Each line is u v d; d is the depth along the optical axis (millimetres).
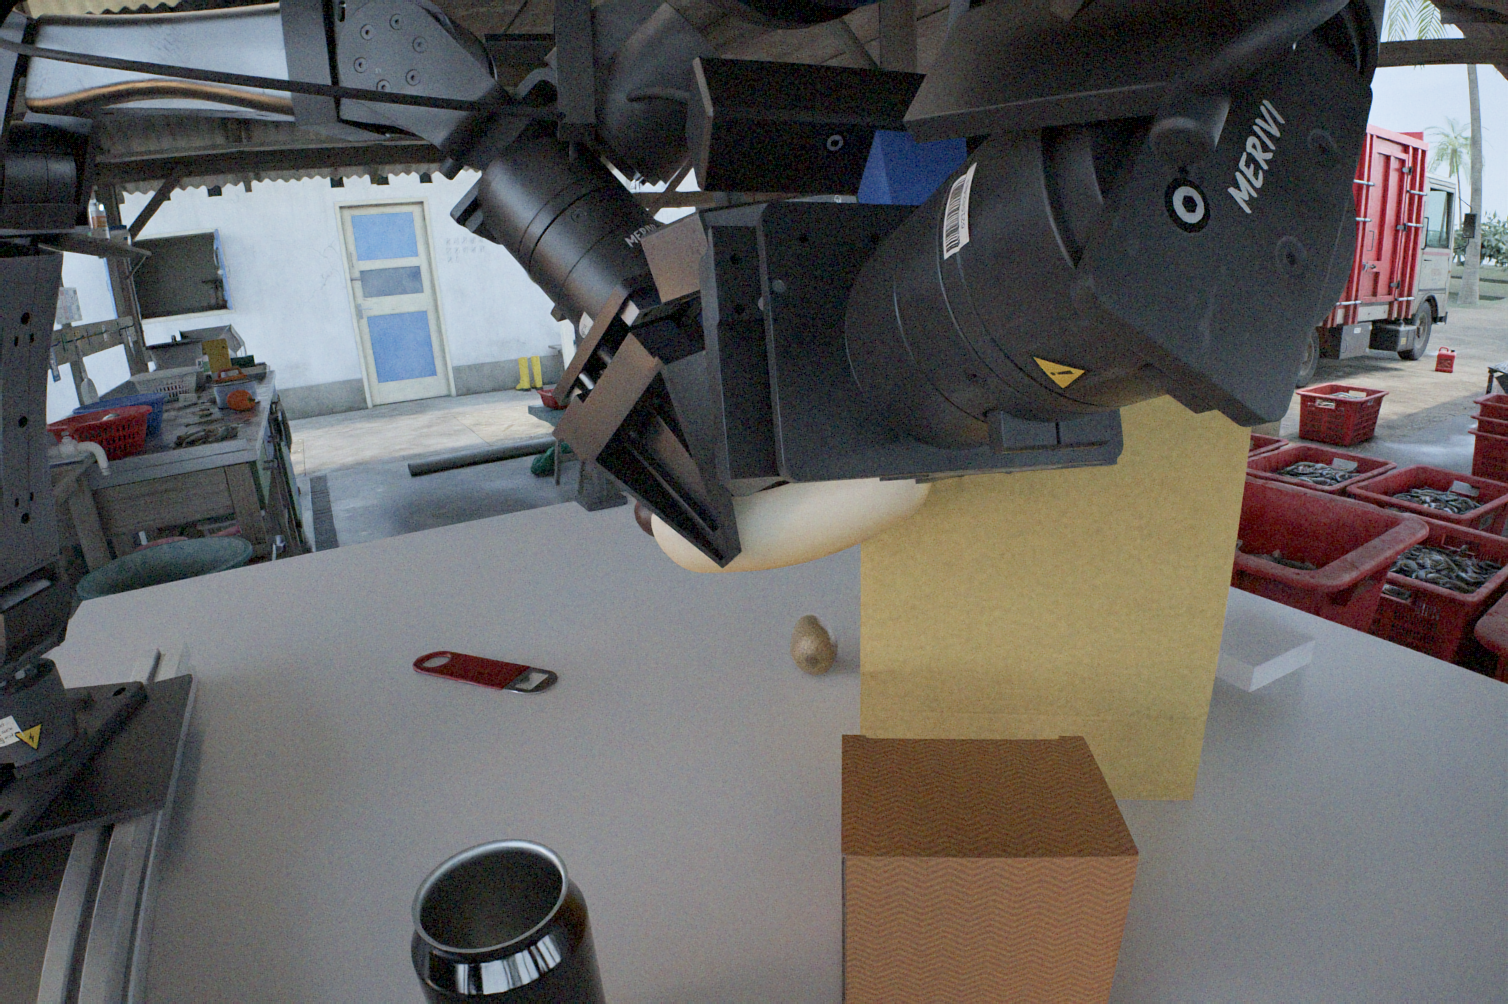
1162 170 106
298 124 324
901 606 461
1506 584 2260
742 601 789
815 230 202
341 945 391
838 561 880
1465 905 363
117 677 677
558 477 4685
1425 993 318
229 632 766
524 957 258
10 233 337
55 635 470
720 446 223
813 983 366
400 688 651
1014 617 452
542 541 990
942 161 217
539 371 8329
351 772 539
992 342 145
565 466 5134
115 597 867
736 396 216
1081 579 438
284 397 7414
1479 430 3787
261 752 563
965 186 141
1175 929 379
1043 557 437
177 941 387
